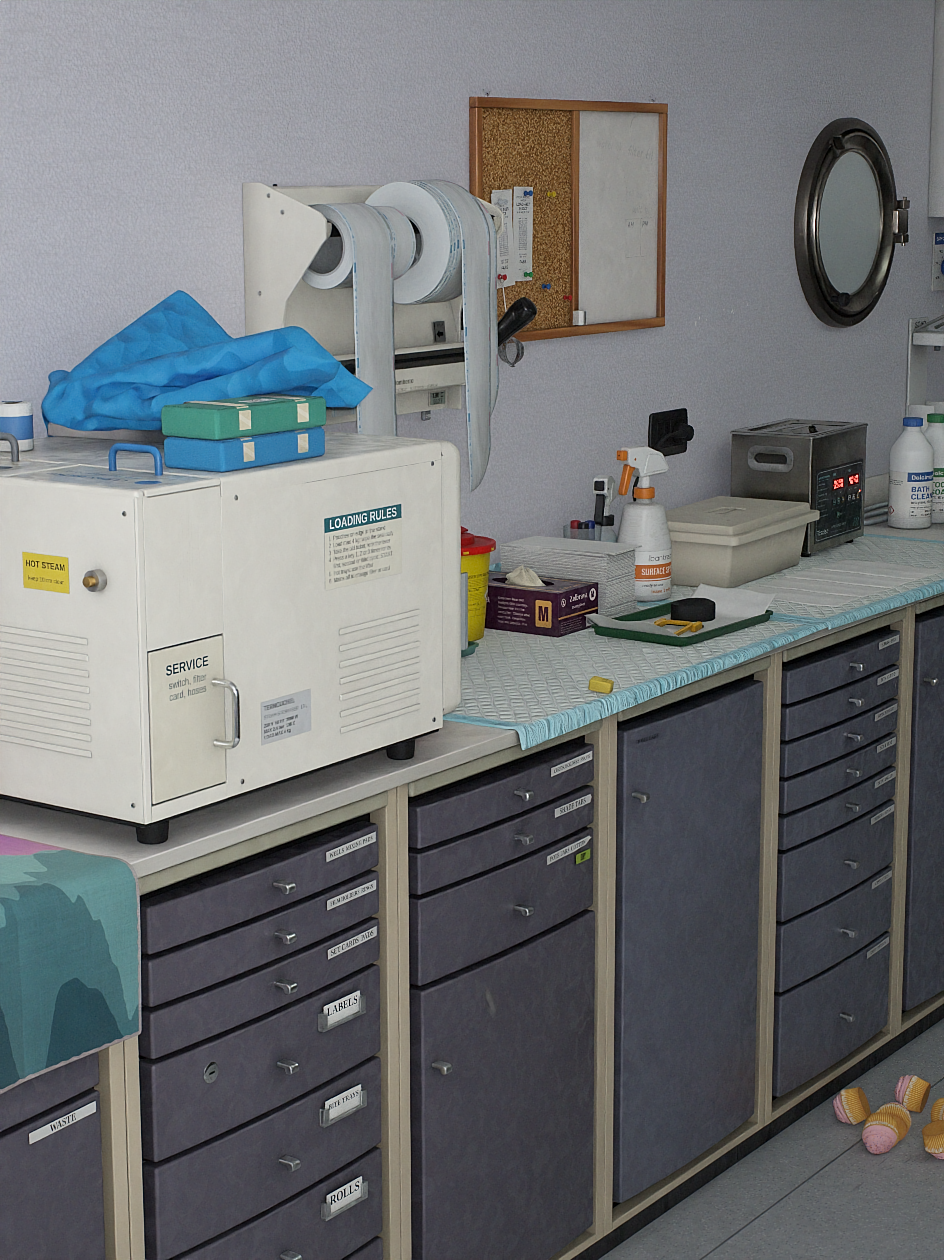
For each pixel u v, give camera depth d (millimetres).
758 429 4587
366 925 2933
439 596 2973
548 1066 3304
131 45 3173
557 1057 3323
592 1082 3423
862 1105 4088
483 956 3145
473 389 3522
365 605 2849
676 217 4383
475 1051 3149
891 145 5085
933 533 4812
